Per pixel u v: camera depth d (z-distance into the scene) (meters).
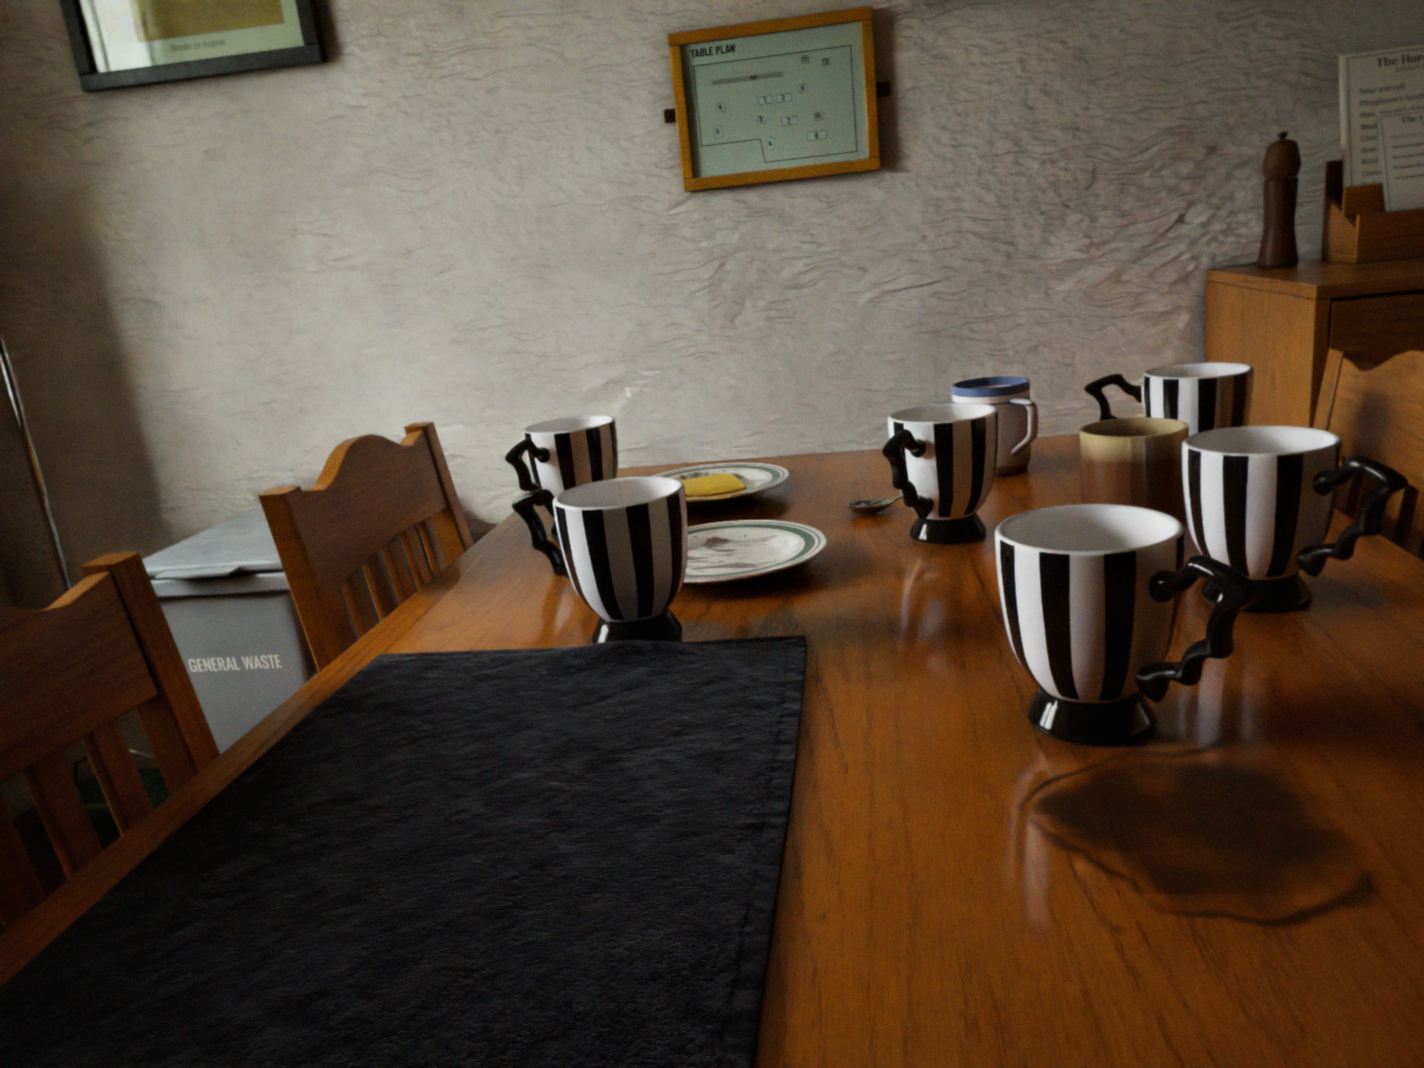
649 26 1.832
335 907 0.493
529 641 0.817
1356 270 1.518
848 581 0.876
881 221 1.868
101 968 0.468
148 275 2.070
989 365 1.914
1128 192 1.809
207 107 1.967
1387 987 0.386
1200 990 0.393
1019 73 1.778
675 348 1.977
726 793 0.556
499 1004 0.418
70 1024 0.434
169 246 2.048
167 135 1.991
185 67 1.924
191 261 2.052
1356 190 1.639
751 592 0.874
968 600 0.805
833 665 0.713
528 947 0.450
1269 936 0.417
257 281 2.047
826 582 0.879
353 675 0.786
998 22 1.762
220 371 2.105
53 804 0.686
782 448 2.004
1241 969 0.401
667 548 0.751
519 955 0.446
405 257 1.996
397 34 1.889
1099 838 0.490
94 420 2.170
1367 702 0.590
